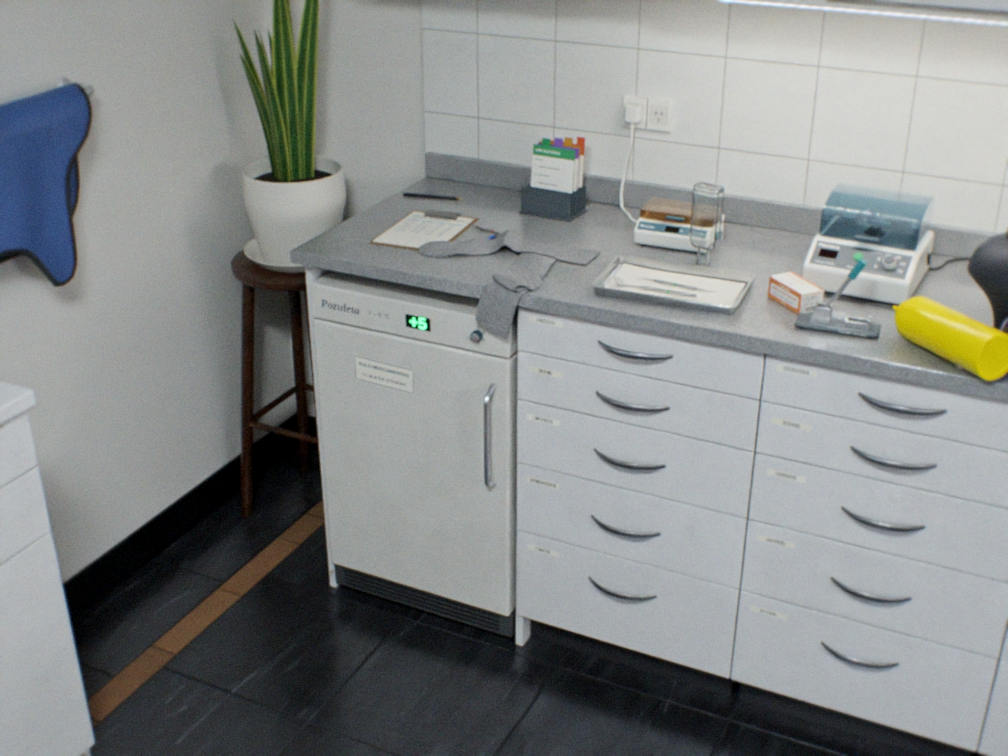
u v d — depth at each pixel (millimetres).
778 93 2574
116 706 2613
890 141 2510
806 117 2568
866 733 2515
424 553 2782
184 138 2909
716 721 2572
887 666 2336
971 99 2405
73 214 2570
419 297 2538
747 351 2217
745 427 2283
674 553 2474
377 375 2628
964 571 2201
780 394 2223
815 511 2288
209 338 3152
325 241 2611
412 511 2745
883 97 2480
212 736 2531
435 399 2584
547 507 2573
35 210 2397
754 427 2274
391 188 3124
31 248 2399
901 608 2290
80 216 2652
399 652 2777
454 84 2912
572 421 2454
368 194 3164
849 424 2185
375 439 2707
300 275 2917
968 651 2266
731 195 2703
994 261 2074
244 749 2497
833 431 2205
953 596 2230
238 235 3176
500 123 2899
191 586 3002
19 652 2131
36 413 2650
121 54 2665
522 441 2532
